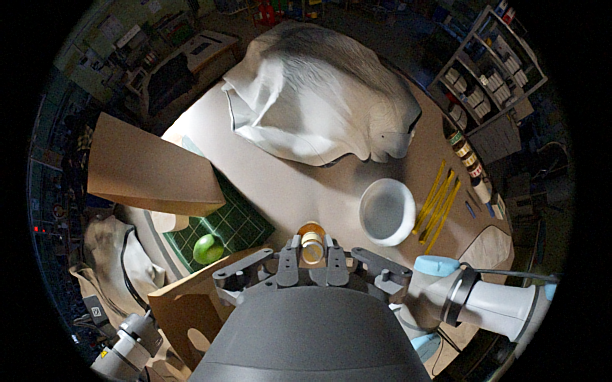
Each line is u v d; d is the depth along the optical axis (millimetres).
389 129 330
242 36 1809
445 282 134
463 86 821
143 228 385
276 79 333
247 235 372
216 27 2036
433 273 157
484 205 347
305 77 294
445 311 106
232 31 1896
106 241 254
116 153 118
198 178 317
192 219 384
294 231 372
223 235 373
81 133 418
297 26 360
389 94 296
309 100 316
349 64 305
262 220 377
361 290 70
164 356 187
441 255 334
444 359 202
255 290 74
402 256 346
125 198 134
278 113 371
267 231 372
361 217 327
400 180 384
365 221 354
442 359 206
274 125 384
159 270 343
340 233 367
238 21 2007
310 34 328
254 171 403
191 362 80
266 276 117
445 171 382
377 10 1615
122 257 265
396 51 1634
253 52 427
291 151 357
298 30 327
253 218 379
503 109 499
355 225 369
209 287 106
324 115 310
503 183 1158
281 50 324
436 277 151
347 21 1841
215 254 313
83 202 573
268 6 1352
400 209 357
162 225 322
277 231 374
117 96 2011
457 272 131
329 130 323
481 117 822
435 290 140
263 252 124
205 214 377
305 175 396
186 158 302
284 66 307
